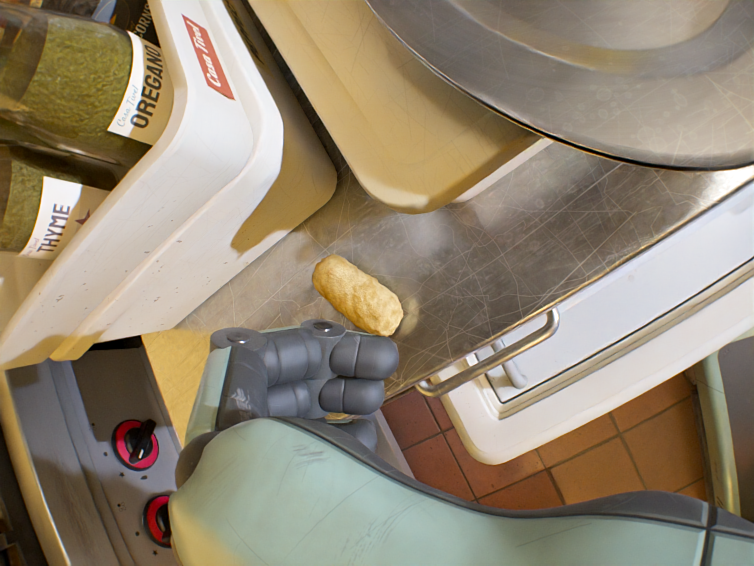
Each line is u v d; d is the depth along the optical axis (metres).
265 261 0.314
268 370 0.119
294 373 0.126
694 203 0.209
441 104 0.186
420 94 0.190
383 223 0.280
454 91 0.184
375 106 0.199
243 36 0.266
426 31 0.167
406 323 0.271
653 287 0.384
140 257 0.208
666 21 0.140
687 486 0.937
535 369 0.426
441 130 0.186
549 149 0.241
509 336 0.438
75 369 0.546
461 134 0.182
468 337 0.256
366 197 0.285
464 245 0.259
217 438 0.072
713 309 0.350
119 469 0.527
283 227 0.289
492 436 0.428
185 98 0.139
